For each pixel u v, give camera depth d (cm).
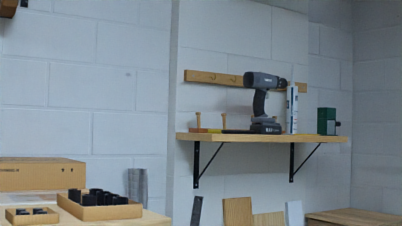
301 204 211.8
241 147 194.9
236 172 193.2
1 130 146.1
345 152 243.1
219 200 188.0
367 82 239.6
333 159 237.1
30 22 152.1
